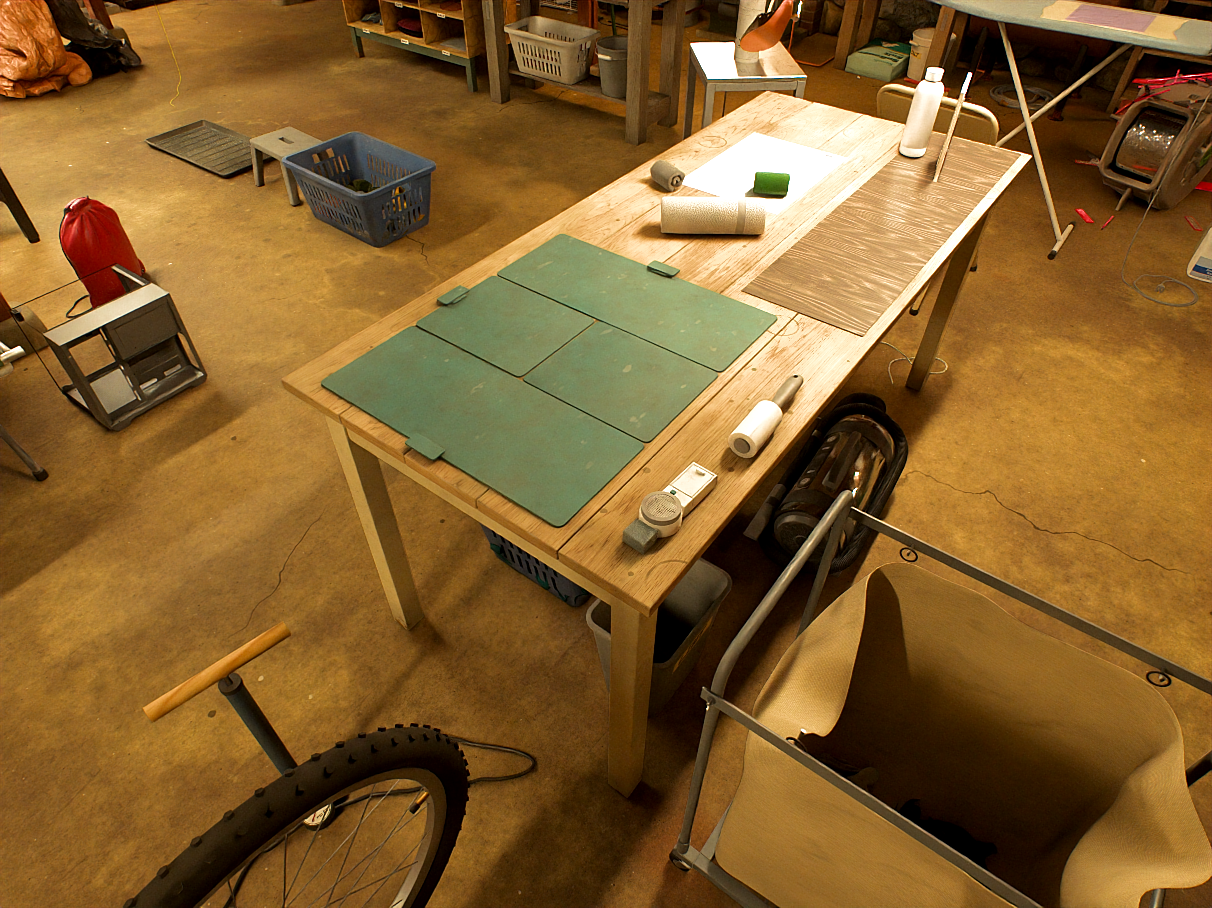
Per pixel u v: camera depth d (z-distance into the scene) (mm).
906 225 1833
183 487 2335
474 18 4502
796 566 1127
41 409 2594
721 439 1298
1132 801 1115
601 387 1391
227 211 3619
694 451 1277
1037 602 1172
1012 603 2035
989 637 1261
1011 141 4219
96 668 1894
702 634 1739
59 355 2321
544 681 1870
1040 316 3000
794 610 2019
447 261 3294
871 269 1688
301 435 2503
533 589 2066
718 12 5200
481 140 4220
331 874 1560
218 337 2893
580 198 3720
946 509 2274
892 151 2146
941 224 1837
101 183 3831
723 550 2162
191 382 2653
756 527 2006
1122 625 1987
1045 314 3010
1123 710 1175
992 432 2517
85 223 2859
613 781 1660
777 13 1859
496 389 1386
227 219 3562
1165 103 3335
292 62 5149
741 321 1541
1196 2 4007
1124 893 969
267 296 3095
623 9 6066
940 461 2420
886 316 1562
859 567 2120
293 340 2880
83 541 2183
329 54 5269
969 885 965
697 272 1683
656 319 1546
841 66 5037
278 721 1795
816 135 2227
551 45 4213
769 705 1244
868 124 2286
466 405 1354
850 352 1474
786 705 1249
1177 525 2231
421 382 1400
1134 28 2778
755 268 1695
